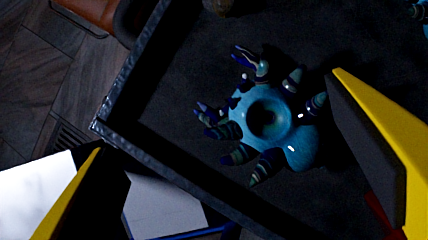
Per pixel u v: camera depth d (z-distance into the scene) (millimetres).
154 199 944
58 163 306
